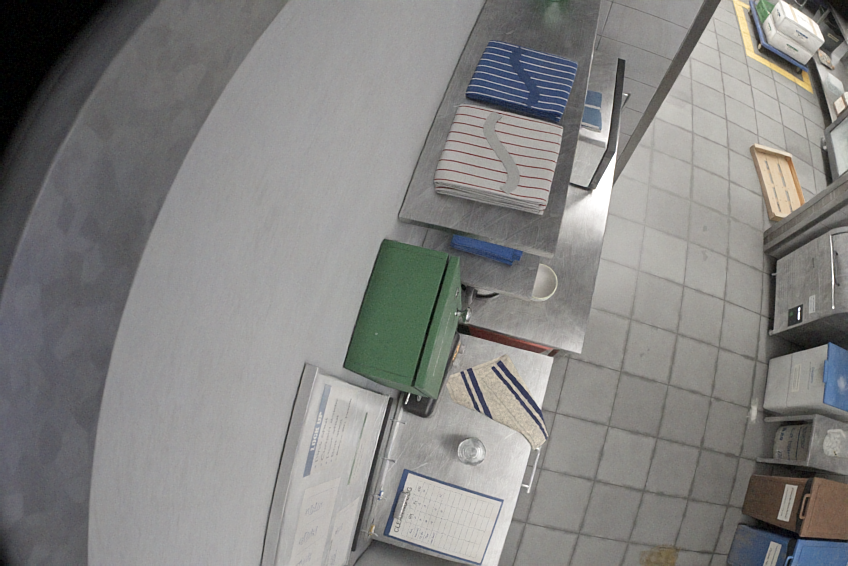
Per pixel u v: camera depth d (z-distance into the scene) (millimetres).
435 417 1416
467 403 1405
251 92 263
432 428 1412
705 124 2660
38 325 108
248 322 379
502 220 787
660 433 2376
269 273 395
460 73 835
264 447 476
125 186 137
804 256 2078
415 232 984
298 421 534
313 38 306
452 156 768
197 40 138
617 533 2303
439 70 734
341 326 658
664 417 2388
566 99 809
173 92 141
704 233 2538
